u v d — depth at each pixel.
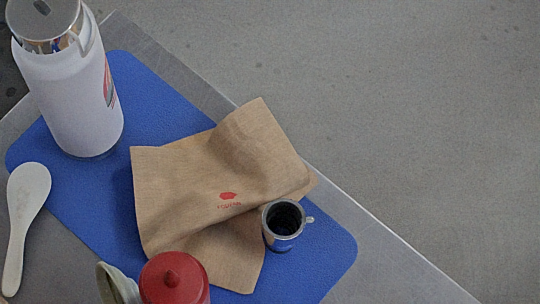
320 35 1.975
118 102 0.868
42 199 0.887
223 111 0.939
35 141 0.918
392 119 1.914
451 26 1.994
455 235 1.832
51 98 0.755
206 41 1.962
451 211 1.849
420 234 1.831
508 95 1.942
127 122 0.928
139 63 0.950
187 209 0.863
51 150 0.915
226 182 0.892
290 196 0.904
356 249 0.890
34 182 0.885
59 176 0.906
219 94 0.945
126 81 0.943
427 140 1.900
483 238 1.832
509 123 1.919
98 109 0.807
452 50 1.974
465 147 1.898
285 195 0.904
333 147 1.889
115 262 0.878
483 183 1.872
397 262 0.890
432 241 1.827
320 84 1.936
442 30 1.989
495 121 1.920
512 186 1.871
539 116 1.927
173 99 0.938
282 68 1.946
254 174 0.877
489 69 1.961
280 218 0.869
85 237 0.886
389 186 1.864
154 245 0.848
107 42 0.962
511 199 1.862
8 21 0.673
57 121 0.808
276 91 1.927
